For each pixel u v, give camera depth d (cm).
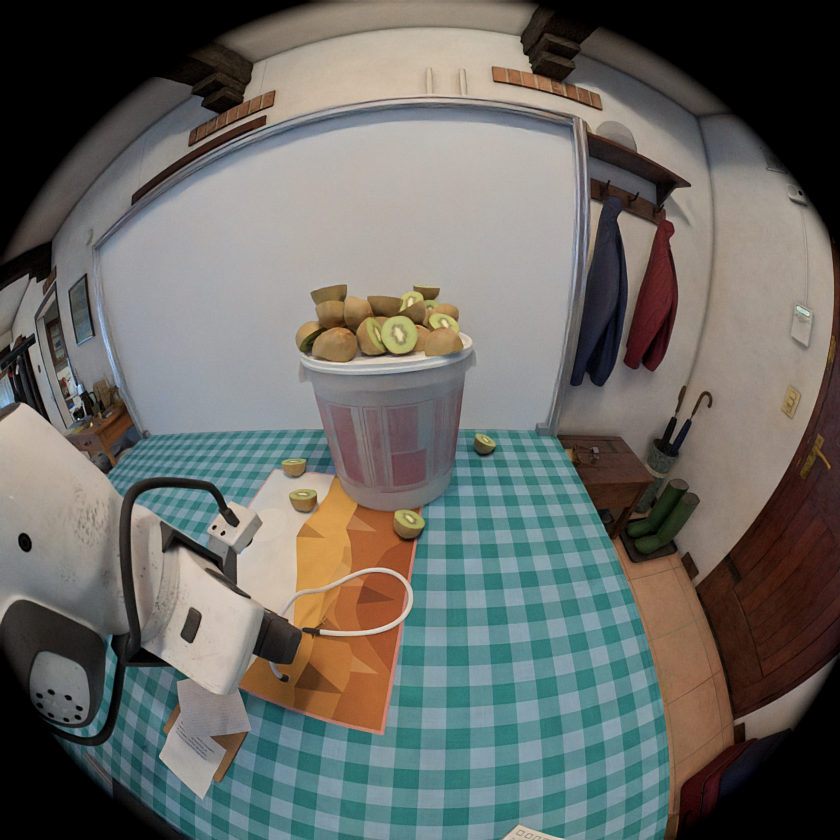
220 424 80.2
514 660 31.3
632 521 141.6
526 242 48.8
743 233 38.8
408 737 23.3
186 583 11.3
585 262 47.2
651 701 20.7
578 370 103.6
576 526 49.8
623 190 62.6
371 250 51.8
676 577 106.2
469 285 56.1
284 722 23.1
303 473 63.8
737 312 65.0
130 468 66.0
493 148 35.4
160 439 80.4
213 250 47.9
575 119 24.3
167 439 80.1
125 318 54.2
